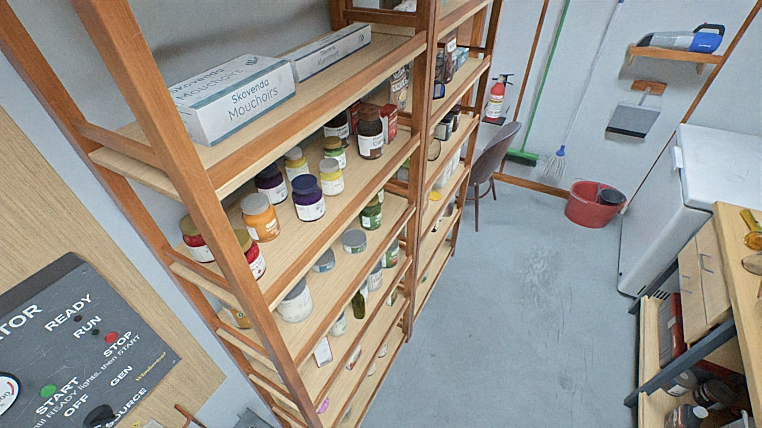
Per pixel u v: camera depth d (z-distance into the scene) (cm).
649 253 195.9
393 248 140.4
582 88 239.6
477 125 179.4
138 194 69.1
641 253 203.6
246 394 128.5
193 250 71.3
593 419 172.3
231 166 46.9
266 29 83.2
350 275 106.8
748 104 201.7
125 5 30.2
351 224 123.6
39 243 55.9
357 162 101.3
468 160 195.3
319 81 73.0
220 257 51.9
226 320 96.9
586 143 260.5
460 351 200.6
